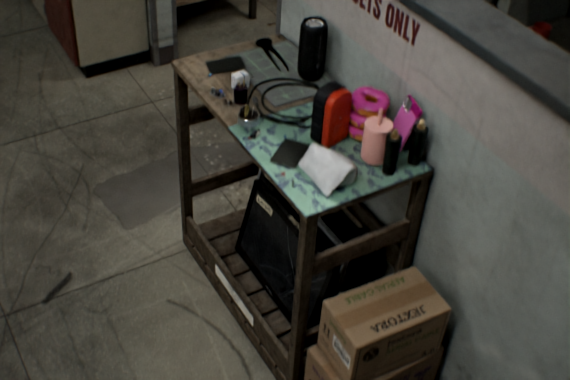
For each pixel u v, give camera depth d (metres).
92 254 2.651
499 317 1.835
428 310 1.912
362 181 1.831
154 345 2.361
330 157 1.805
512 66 1.515
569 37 4.009
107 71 3.549
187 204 2.571
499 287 1.800
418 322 1.883
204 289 2.547
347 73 2.115
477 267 1.855
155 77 3.537
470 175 1.772
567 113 1.419
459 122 1.748
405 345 1.924
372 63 1.990
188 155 2.440
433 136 1.853
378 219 2.210
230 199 2.900
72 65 3.597
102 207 2.839
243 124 1.944
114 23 3.409
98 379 2.255
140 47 3.558
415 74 1.840
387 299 1.936
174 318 2.447
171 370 2.292
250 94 2.092
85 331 2.391
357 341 1.830
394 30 1.858
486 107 1.649
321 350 2.027
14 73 3.530
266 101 2.080
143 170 3.014
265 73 2.184
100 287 2.536
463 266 1.906
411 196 1.948
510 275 1.750
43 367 2.278
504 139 1.629
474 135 1.715
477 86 1.654
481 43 1.581
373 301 1.930
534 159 1.565
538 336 1.723
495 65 1.555
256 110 2.046
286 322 2.376
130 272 2.593
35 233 2.720
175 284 2.560
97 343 2.357
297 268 1.879
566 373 1.671
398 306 1.919
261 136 1.955
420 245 2.053
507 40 1.597
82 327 2.403
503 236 1.731
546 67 1.518
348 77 2.116
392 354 1.921
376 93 1.920
